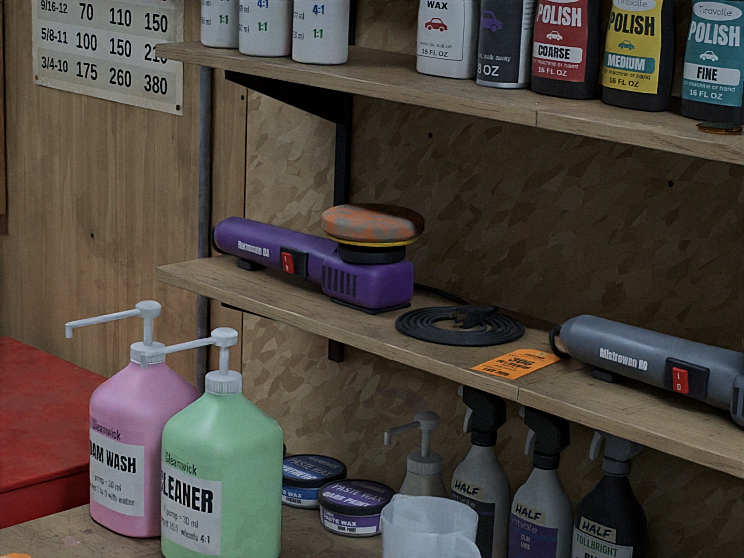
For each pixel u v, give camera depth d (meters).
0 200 3.074
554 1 1.875
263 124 2.523
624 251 2.059
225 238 2.347
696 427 1.758
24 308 3.103
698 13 1.744
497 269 2.218
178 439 2.116
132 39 2.729
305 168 2.468
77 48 2.847
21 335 3.126
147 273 2.801
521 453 2.238
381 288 2.129
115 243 2.856
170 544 2.162
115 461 2.226
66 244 2.967
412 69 2.094
